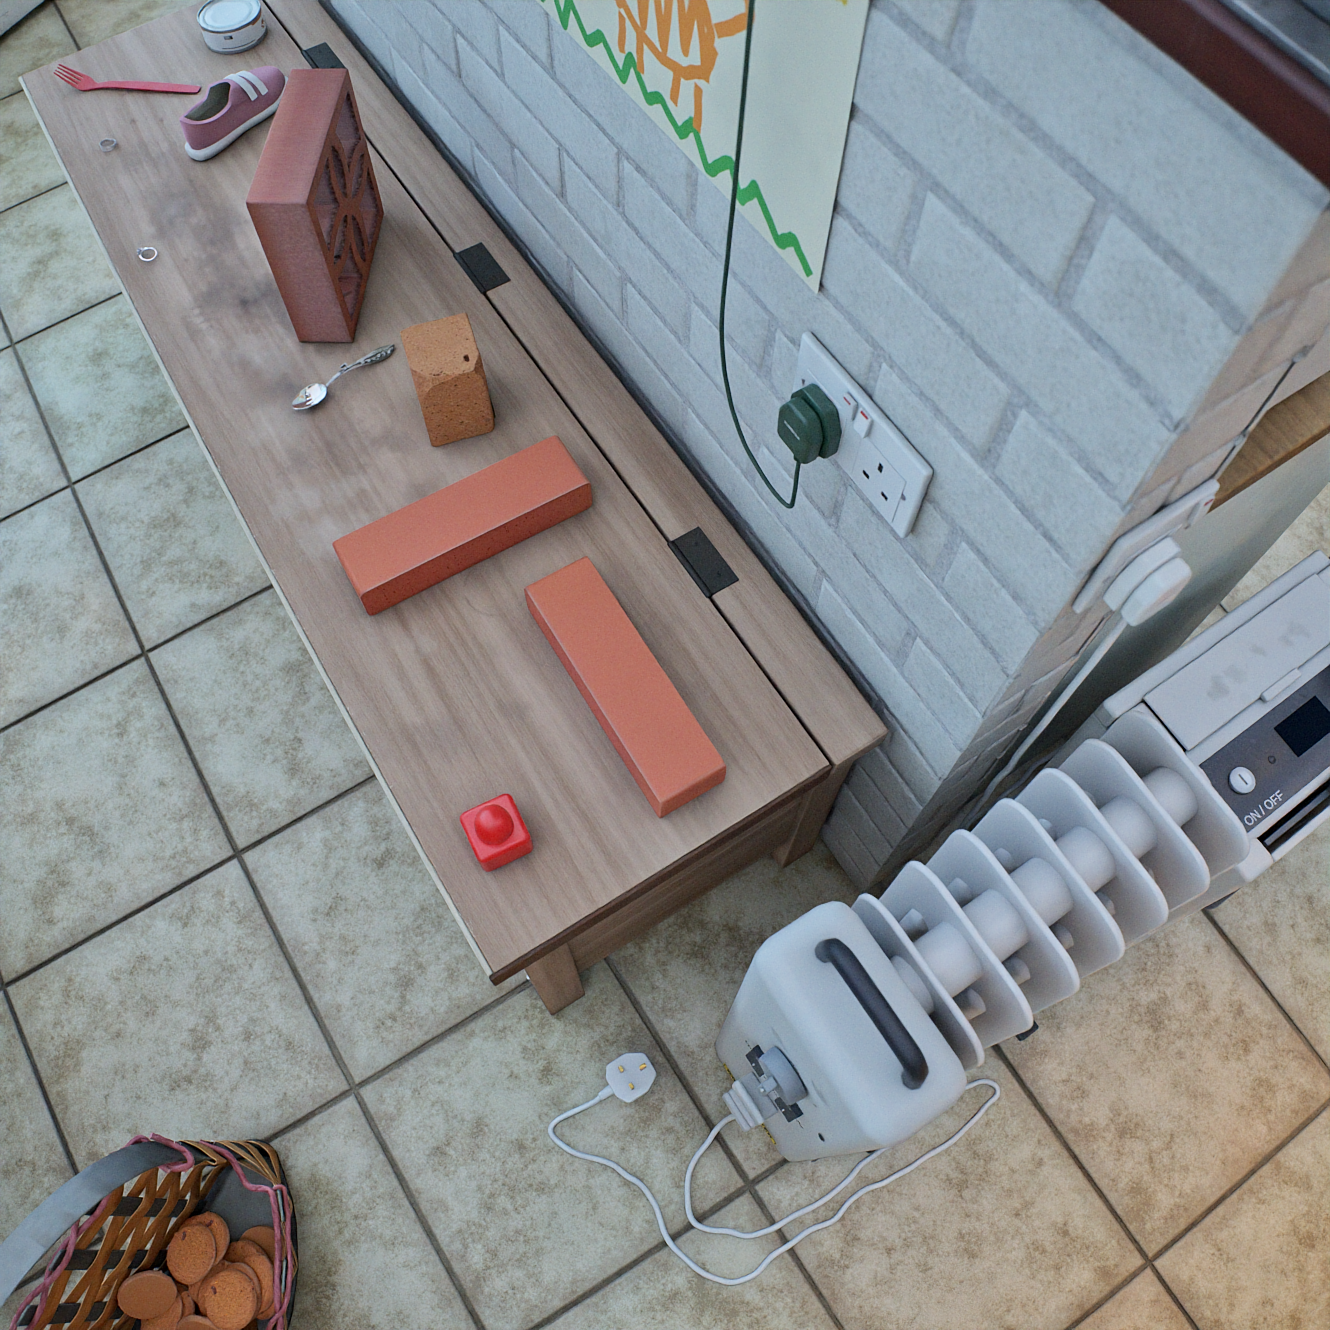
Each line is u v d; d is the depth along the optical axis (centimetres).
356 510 111.1
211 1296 110.5
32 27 216.3
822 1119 83.0
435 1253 121.4
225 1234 114.9
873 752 112.5
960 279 63.6
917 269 66.7
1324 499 167.6
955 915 78.7
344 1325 117.8
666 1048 131.9
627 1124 127.9
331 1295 119.1
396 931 137.4
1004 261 59.9
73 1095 127.7
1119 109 47.4
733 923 138.4
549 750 100.3
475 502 106.3
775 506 103.8
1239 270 46.2
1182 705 99.2
